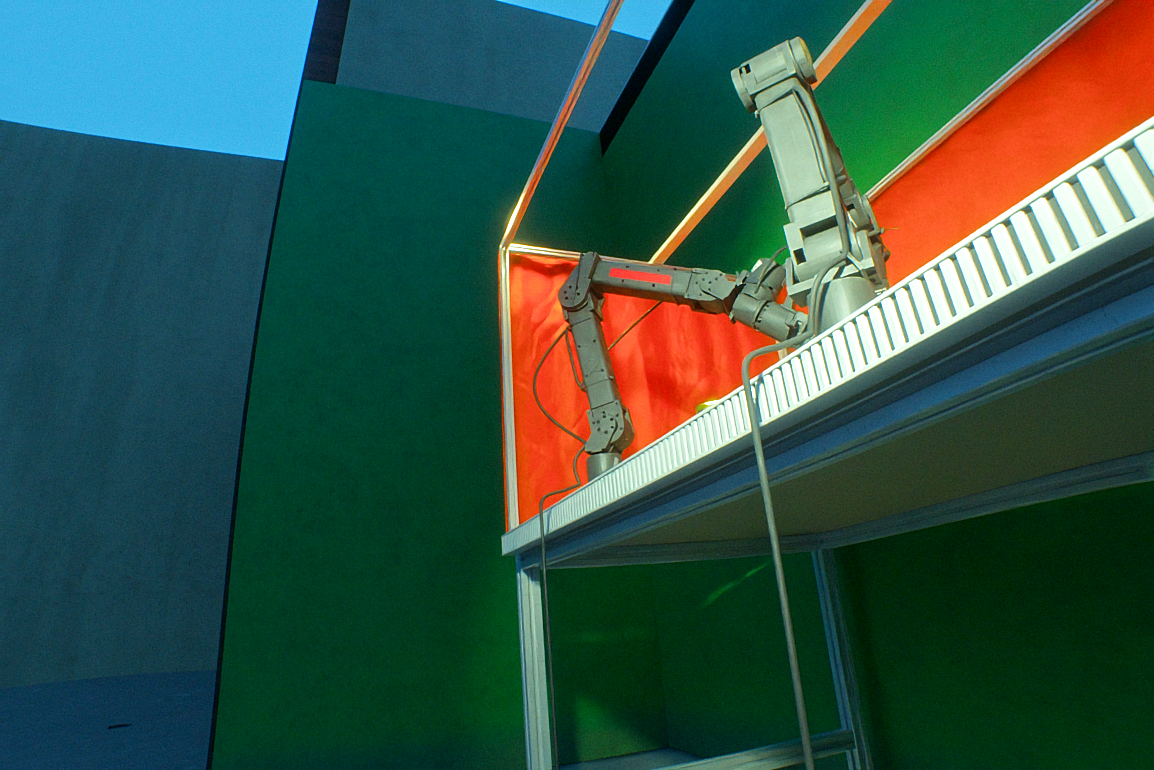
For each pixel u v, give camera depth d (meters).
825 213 0.570
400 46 3.610
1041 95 1.170
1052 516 1.128
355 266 2.771
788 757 1.357
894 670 1.442
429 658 2.240
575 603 2.521
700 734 2.208
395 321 2.736
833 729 1.605
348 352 2.603
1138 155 0.258
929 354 0.385
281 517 2.252
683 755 2.246
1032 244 0.299
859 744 1.424
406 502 2.445
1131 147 0.263
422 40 3.694
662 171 2.856
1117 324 0.292
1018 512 1.193
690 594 2.370
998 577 1.220
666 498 0.760
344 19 3.610
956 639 1.295
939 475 0.928
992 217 1.255
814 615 1.727
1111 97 1.051
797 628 1.788
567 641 2.446
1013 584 1.188
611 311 1.774
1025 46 1.230
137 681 5.325
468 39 3.838
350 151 3.005
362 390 2.560
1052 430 0.703
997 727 1.188
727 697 2.077
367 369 2.604
